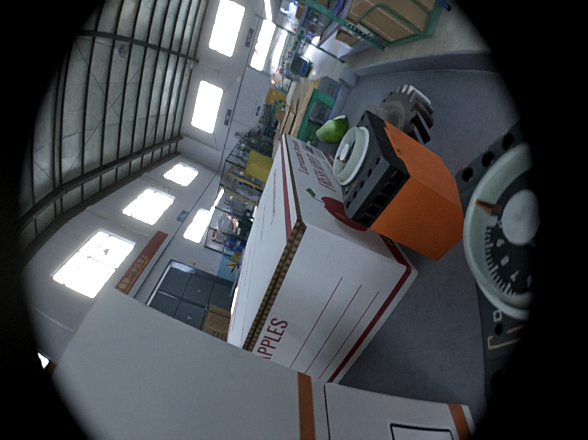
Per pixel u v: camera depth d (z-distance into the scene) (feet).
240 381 0.277
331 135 1.544
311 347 0.791
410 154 0.558
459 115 0.654
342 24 7.696
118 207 41.276
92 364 0.201
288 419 0.275
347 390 0.346
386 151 0.494
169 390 0.228
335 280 0.673
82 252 30.912
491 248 0.204
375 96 1.306
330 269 0.656
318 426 0.288
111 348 0.222
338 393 0.336
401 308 0.692
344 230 0.674
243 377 0.283
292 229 0.607
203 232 47.253
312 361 0.823
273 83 63.550
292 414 0.282
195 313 33.250
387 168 0.464
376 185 0.492
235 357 0.296
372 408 0.337
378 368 0.705
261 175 33.532
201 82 64.315
